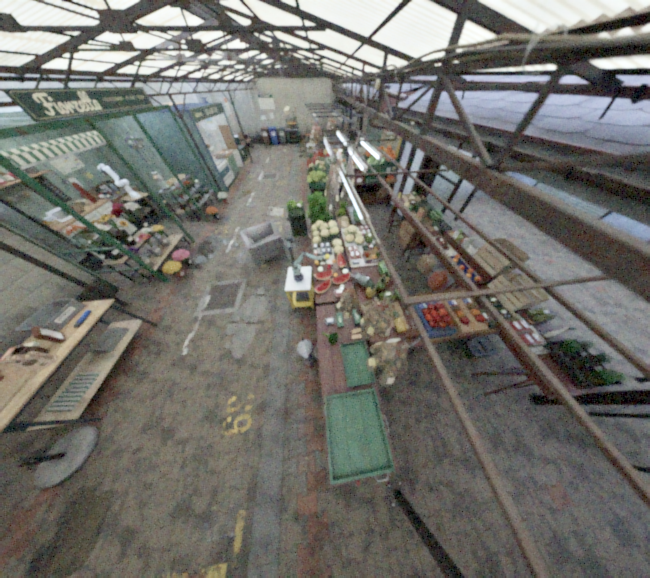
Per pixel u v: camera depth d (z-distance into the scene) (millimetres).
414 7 891
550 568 1376
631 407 1856
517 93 1533
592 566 1382
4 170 2979
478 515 1547
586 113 1066
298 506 1586
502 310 1901
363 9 1085
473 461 1769
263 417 2013
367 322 1128
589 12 595
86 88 2427
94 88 2521
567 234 388
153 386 2227
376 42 1420
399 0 873
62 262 2594
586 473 1710
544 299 1794
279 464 1763
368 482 1680
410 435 1902
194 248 4112
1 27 1285
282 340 2620
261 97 9797
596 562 1393
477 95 1822
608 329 2705
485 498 1611
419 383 2232
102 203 3844
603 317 2843
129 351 2523
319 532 1494
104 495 1636
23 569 1388
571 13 632
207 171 5729
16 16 1590
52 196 2018
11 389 1559
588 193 927
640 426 1941
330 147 2621
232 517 1548
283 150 10219
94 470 1743
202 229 4653
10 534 1496
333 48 2153
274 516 1551
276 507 1584
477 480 1684
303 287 2431
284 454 1810
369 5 1002
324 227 2944
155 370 2352
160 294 3210
